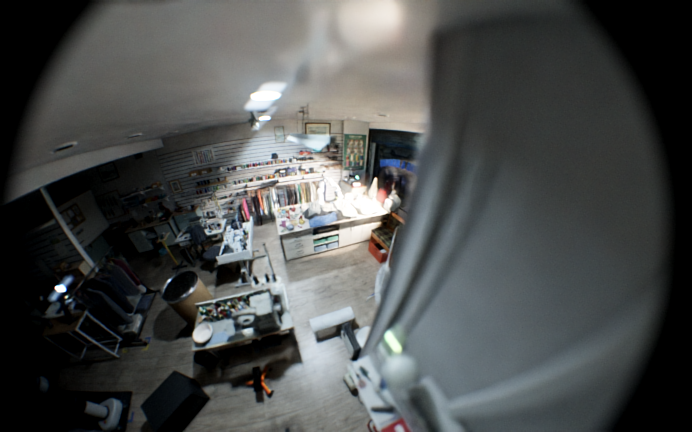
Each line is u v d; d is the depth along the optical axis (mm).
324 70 623
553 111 145
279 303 1894
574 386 112
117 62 165
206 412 1171
